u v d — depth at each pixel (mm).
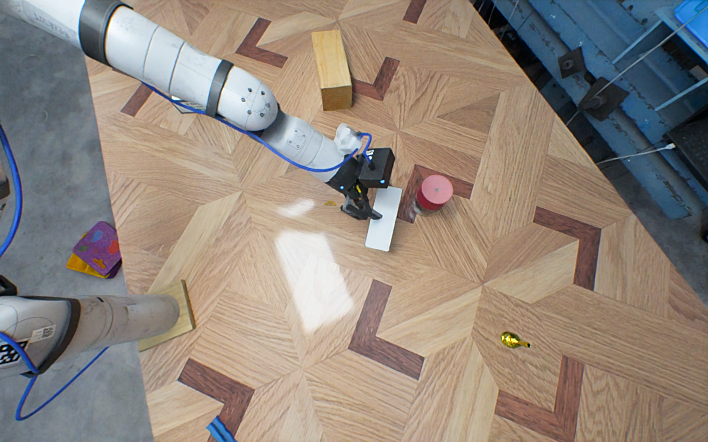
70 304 355
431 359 574
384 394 554
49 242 1364
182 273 626
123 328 442
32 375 330
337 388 558
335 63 696
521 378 564
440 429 537
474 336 587
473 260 636
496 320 597
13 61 1705
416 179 697
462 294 613
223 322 595
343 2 884
